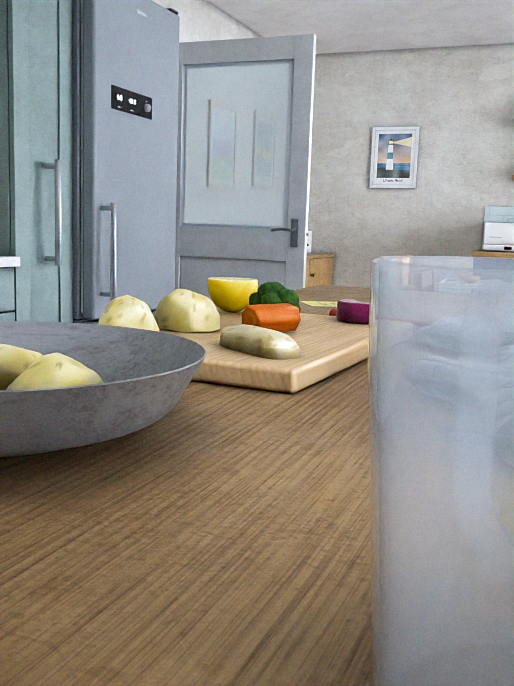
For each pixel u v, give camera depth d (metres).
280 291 0.747
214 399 0.500
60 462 0.358
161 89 2.933
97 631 0.211
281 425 0.440
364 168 5.928
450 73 5.597
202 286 4.369
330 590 0.240
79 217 2.622
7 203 2.345
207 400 0.497
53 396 0.312
